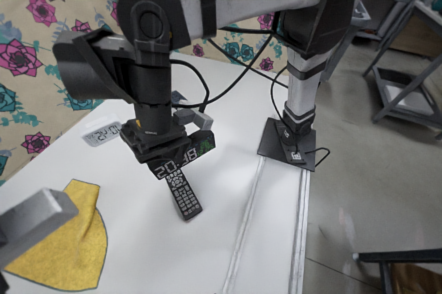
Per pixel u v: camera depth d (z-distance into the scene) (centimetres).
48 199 11.0
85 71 16.6
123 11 13.5
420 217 117.4
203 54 95.4
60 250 38.1
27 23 42.4
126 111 67.8
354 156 149.5
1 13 37.6
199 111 31.4
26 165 51.7
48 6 45.2
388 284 77.1
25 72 45.2
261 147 54.8
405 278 76.9
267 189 48.8
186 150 32.6
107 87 18.2
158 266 37.1
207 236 41.1
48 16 45.9
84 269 36.1
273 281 35.9
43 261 36.7
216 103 72.0
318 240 107.9
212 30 17.3
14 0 38.9
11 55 41.6
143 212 44.1
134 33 14.5
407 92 142.6
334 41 23.6
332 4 18.7
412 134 168.4
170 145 27.9
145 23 14.3
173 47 17.3
